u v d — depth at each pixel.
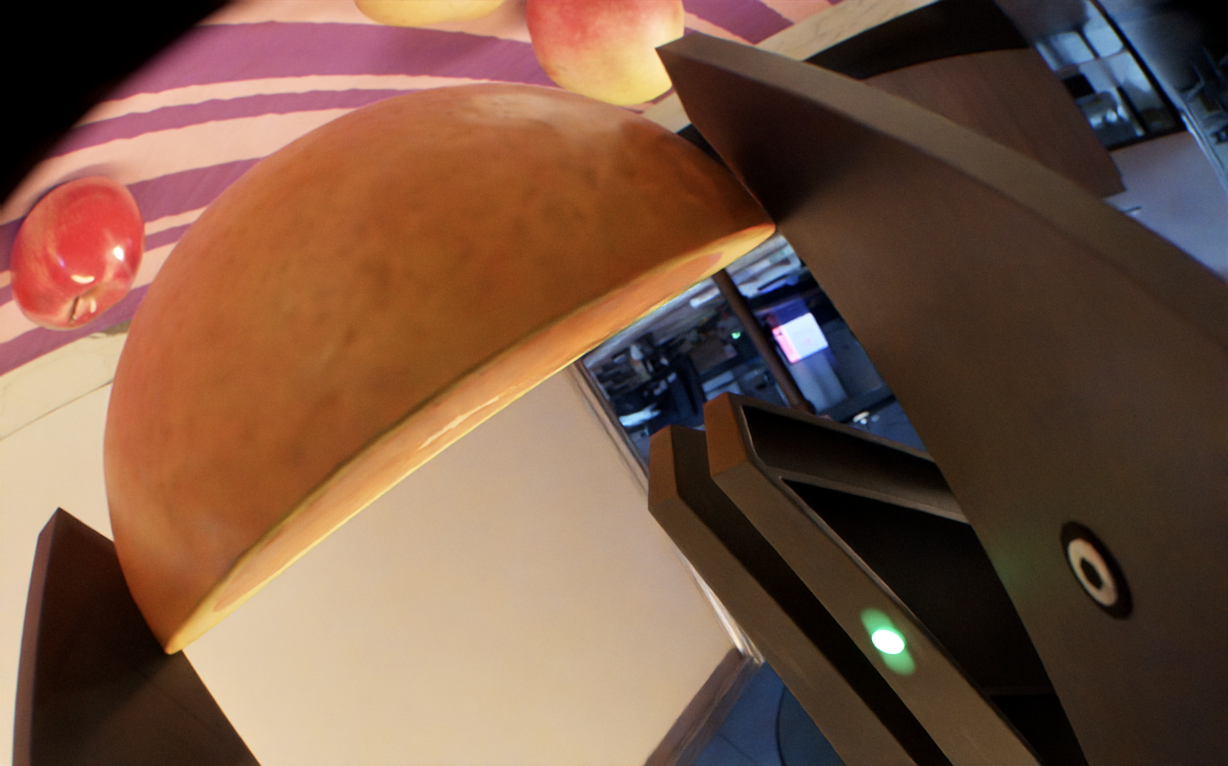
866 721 0.119
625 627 0.864
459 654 0.682
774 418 0.095
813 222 0.057
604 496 0.884
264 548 0.053
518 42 0.339
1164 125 5.043
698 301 2.350
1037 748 0.129
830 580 0.098
